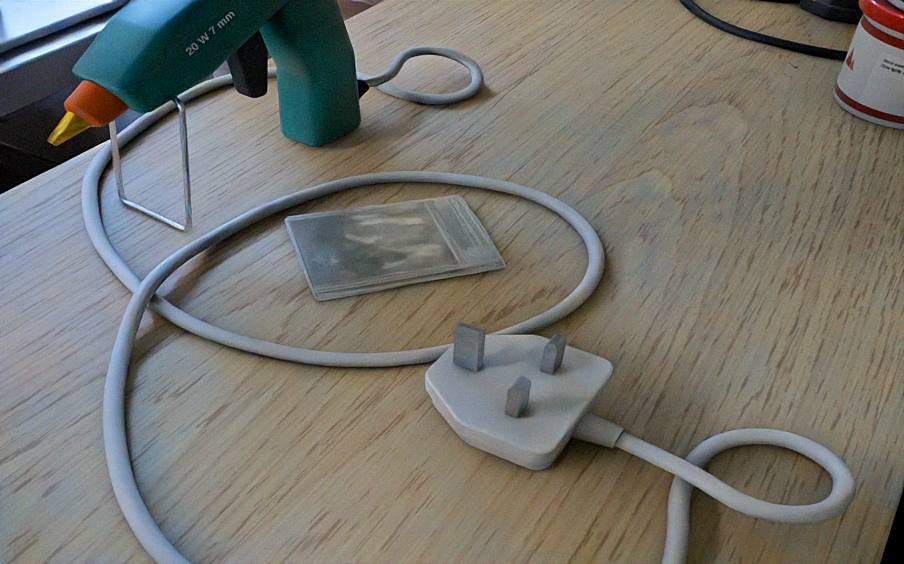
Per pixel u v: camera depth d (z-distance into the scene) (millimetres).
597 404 275
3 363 281
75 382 275
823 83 457
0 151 702
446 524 239
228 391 275
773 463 259
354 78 378
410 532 236
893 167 393
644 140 405
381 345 293
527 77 452
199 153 384
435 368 259
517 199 364
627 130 412
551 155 392
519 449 237
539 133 407
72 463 251
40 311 301
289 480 249
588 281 315
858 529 241
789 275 330
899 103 408
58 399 270
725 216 359
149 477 248
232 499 243
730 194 372
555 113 423
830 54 478
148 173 370
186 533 234
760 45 492
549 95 437
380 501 244
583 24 507
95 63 287
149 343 290
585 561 231
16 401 268
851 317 312
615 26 507
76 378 277
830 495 237
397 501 244
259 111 415
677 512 238
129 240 334
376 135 401
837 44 497
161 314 297
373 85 408
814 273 331
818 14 525
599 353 293
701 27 509
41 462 251
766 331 304
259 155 384
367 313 305
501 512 242
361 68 454
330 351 290
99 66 286
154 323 298
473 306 310
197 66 300
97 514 238
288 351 282
